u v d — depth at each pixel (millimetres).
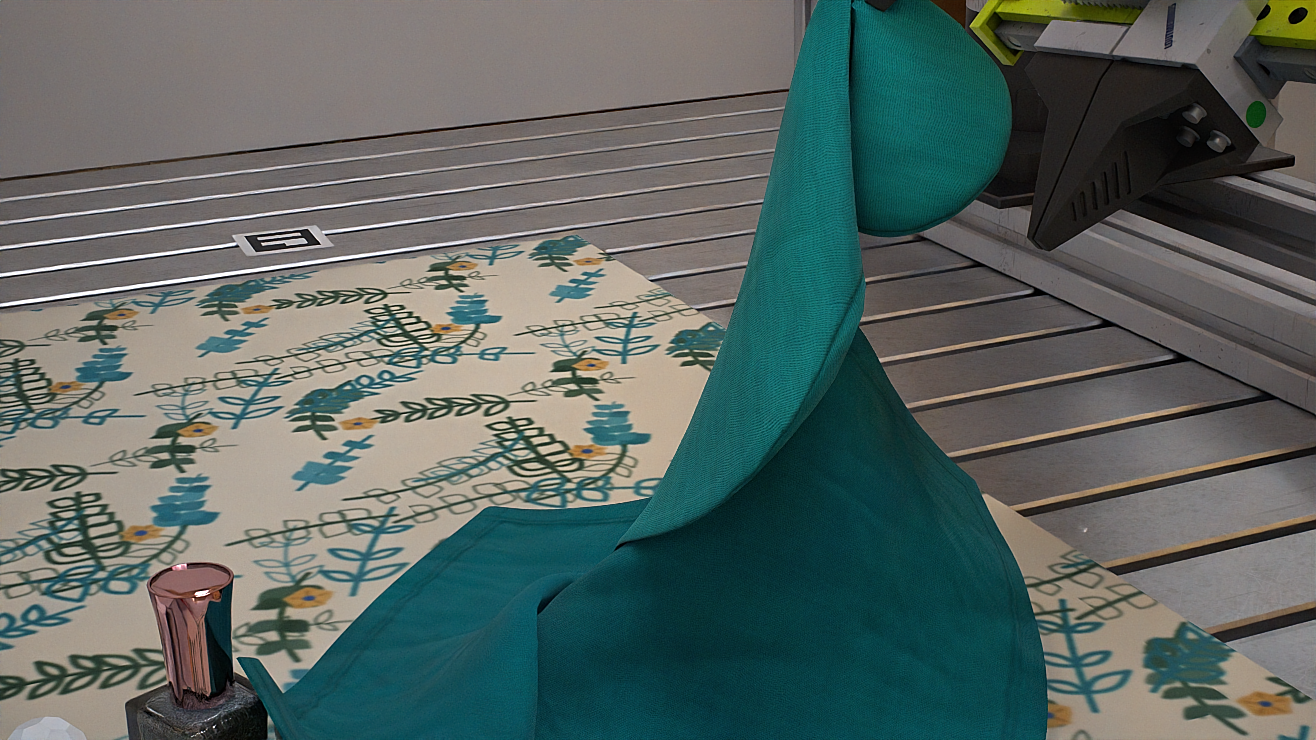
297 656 646
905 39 550
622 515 726
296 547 727
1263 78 603
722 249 1088
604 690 581
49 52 1264
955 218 1076
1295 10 591
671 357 917
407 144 1344
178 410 864
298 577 703
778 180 555
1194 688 614
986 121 547
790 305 544
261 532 740
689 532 577
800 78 554
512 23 1385
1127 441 811
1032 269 1006
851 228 544
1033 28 694
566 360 916
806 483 576
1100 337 935
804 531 576
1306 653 637
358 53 1346
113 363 925
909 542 583
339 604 682
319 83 1341
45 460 813
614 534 718
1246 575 691
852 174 547
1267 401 851
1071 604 670
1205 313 897
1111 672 625
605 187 1222
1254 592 679
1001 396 863
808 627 582
